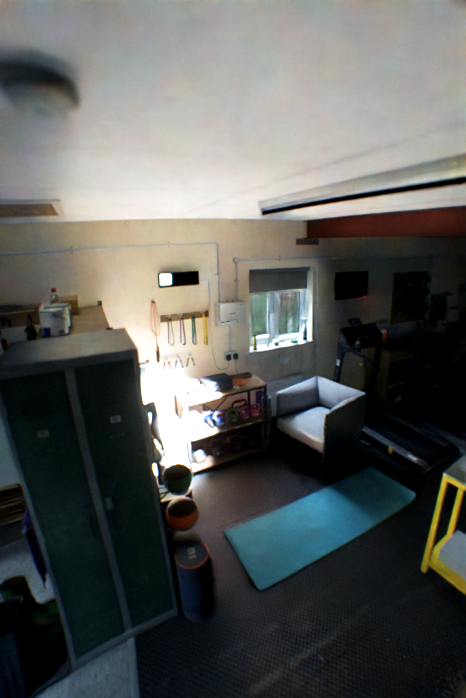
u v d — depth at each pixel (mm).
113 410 1427
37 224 2496
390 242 4332
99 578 1583
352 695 1531
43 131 689
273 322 3883
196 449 3312
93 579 1569
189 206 2202
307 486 3064
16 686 1533
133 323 3056
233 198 1911
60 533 1434
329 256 3906
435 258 4875
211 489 3064
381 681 1577
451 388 5020
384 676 1594
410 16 379
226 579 2133
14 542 2402
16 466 1282
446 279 5132
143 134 760
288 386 3948
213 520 2678
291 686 1560
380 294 4459
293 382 3968
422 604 1908
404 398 4777
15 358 1300
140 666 1650
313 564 2226
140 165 1052
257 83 531
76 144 791
